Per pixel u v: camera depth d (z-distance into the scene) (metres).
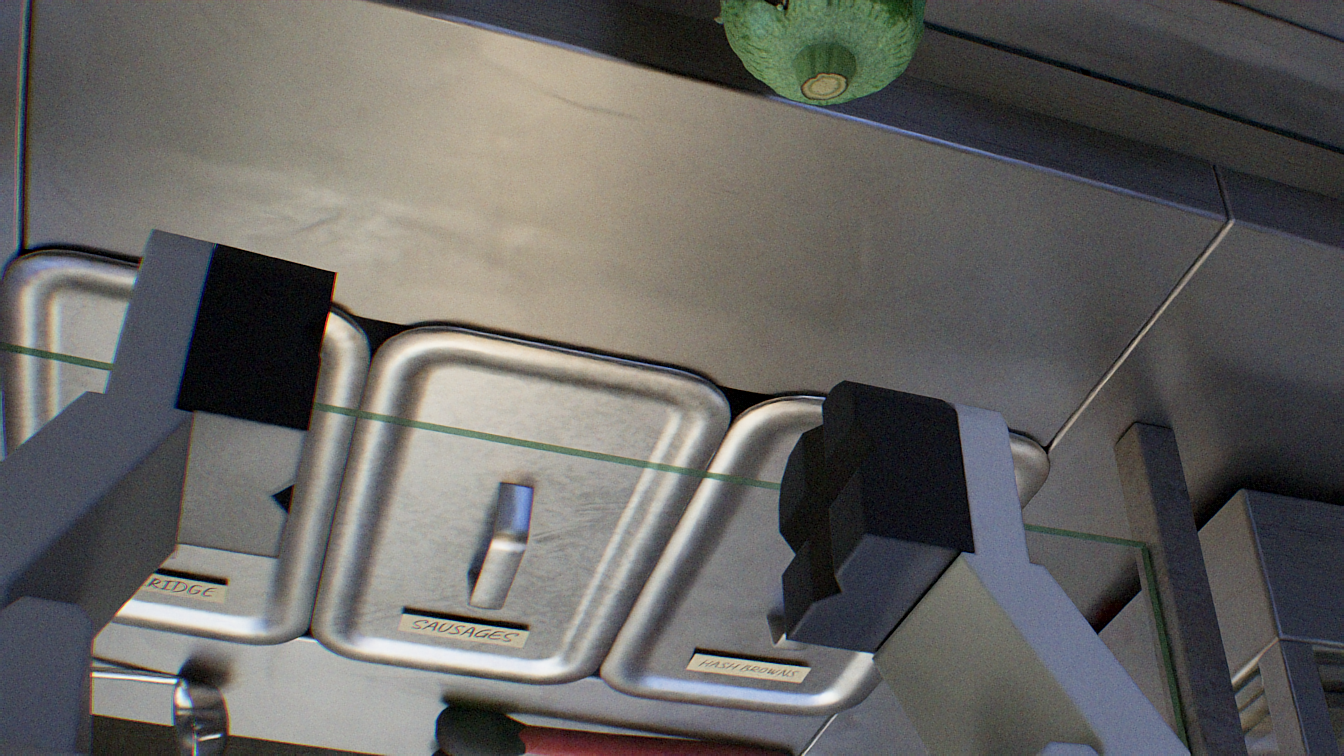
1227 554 0.889
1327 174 0.824
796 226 0.697
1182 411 0.850
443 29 0.581
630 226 0.680
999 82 0.736
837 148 0.664
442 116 0.614
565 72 0.608
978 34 0.699
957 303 0.754
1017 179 0.696
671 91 0.625
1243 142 0.804
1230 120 0.811
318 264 0.664
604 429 0.783
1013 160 0.688
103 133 0.584
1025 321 0.772
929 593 0.132
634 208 0.672
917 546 0.128
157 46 0.558
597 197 0.663
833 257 0.716
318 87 0.590
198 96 0.581
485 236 0.669
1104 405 0.835
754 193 0.677
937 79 0.715
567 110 0.623
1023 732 0.128
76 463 0.093
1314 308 0.798
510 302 0.704
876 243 0.713
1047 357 0.796
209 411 0.101
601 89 0.618
